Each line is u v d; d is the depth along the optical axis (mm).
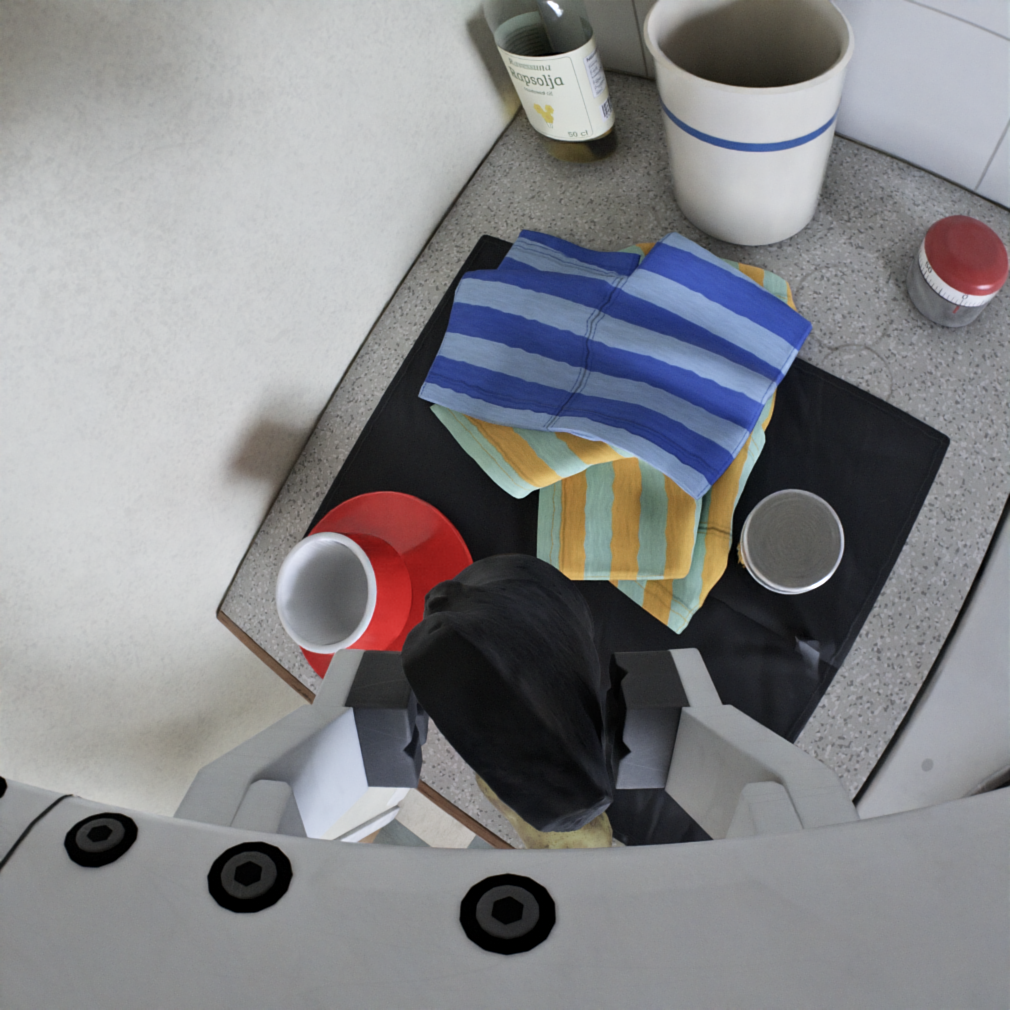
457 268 482
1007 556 315
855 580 348
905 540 340
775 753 71
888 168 377
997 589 314
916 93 308
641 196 441
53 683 374
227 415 416
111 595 394
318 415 502
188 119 272
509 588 112
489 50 424
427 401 467
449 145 455
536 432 412
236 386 410
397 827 1341
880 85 322
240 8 252
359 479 475
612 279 404
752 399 357
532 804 75
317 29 299
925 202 364
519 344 435
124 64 223
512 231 472
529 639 93
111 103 231
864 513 352
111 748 456
